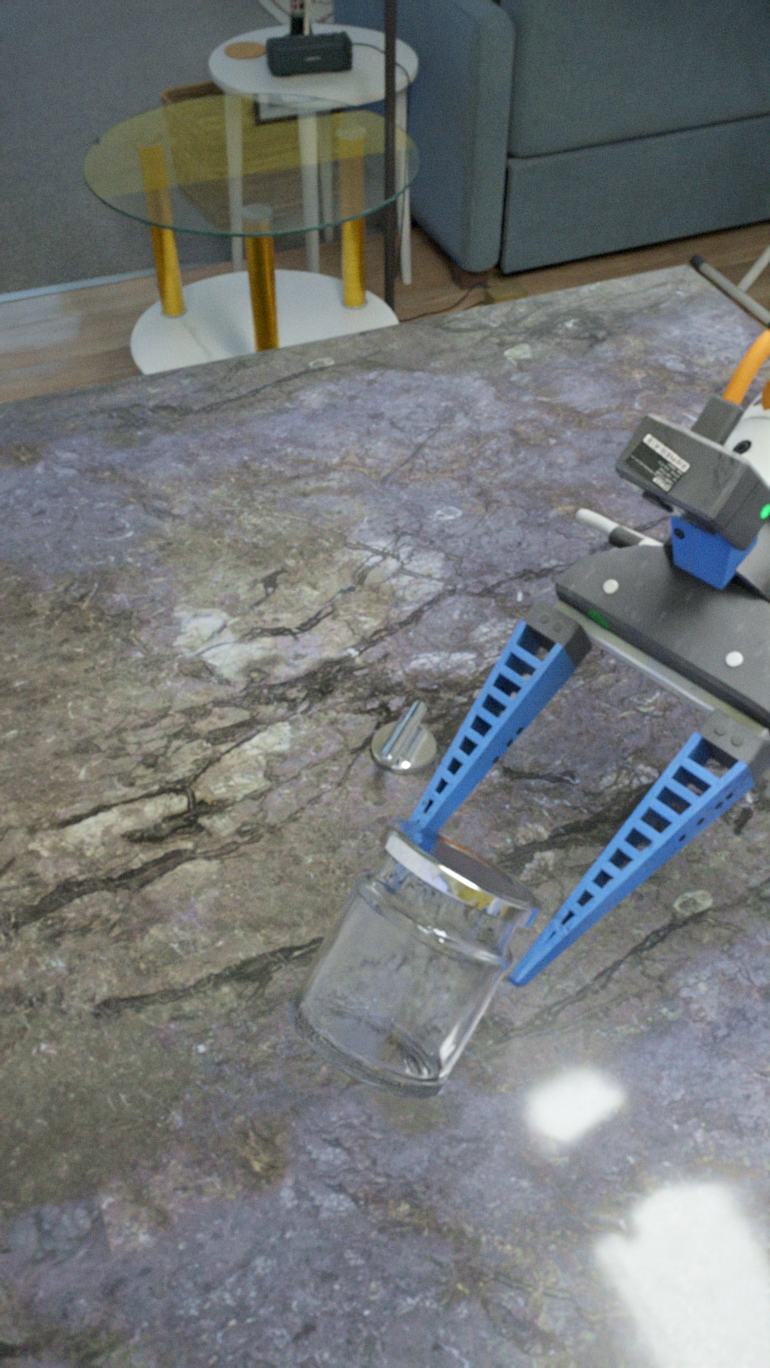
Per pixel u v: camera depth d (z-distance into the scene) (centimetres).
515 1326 59.0
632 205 291.6
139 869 77.6
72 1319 59.2
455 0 257.9
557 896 76.4
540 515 103.7
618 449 110.6
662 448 40.6
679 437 40.4
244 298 234.2
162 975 72.3
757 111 288.5
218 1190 63.5
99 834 79.6
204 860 78.2
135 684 89.2
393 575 98.1
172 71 393.6
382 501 105.0
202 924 74.8
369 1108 66.6
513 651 49.4
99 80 387.5
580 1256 61.3
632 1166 64.5
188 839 79.3
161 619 94.2
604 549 100.5
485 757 48.8
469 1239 61.8
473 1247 61.6
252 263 192.0
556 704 88.1
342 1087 67.4
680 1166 64.5
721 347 123.1
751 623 45.3
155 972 72.4
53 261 303.3
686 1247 61.7
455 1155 64.8
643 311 128.2
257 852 78.6
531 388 117.7
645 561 47.9
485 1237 61.9
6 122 363.3
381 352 122.2
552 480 107.2
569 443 111.2
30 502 104.5
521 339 124.1
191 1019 70.3
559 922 44.6
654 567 47.7
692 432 40.3
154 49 407.2
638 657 47.9
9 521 102.7
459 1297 59.9
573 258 295.2
